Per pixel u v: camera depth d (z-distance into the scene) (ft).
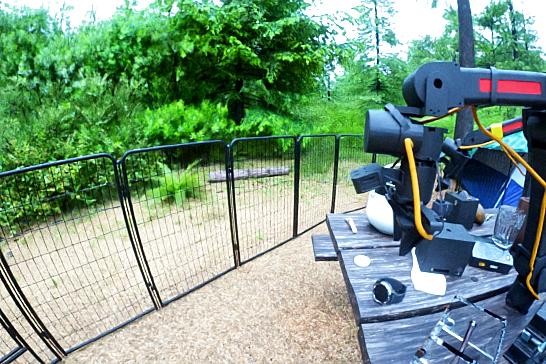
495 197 6.584
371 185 0.887
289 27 13.160
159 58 11.793
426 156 0.756
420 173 0.785
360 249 1.719
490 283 1.013
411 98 0.781
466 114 16.036
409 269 1.376
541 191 0.603
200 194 9.918
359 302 1.132
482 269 1.180
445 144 2.004
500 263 1.066
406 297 1.107
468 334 0.621
